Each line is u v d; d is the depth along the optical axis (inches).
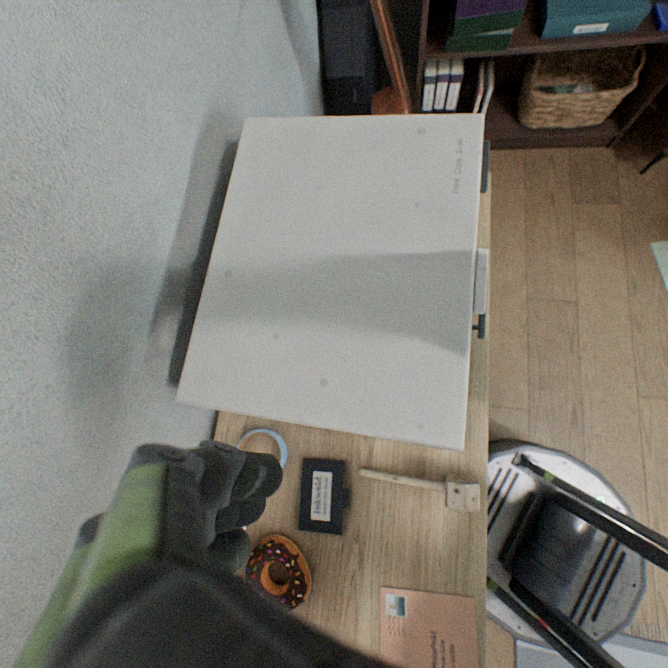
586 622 33.96
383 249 15.93
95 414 14.48
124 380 15.90
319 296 15.91
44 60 11.48
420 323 14.77
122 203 15.06
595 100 48.98
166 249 18.07
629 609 33.65
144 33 15.57
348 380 14.70
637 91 49.04
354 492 20.75
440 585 18.81
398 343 14.72
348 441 21.54
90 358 14.04
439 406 13.80
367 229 16.34
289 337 15.66
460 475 19.58
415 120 17.40
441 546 19.26
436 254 15.42
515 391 49.27
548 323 50.78
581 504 32.90
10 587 11.64
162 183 17.42
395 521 19.97
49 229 12.05
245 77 25.08
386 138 17.43
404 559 19.42
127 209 15.35
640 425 45.58
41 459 12.36
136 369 16.59
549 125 54.19
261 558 19.30
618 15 38.81
